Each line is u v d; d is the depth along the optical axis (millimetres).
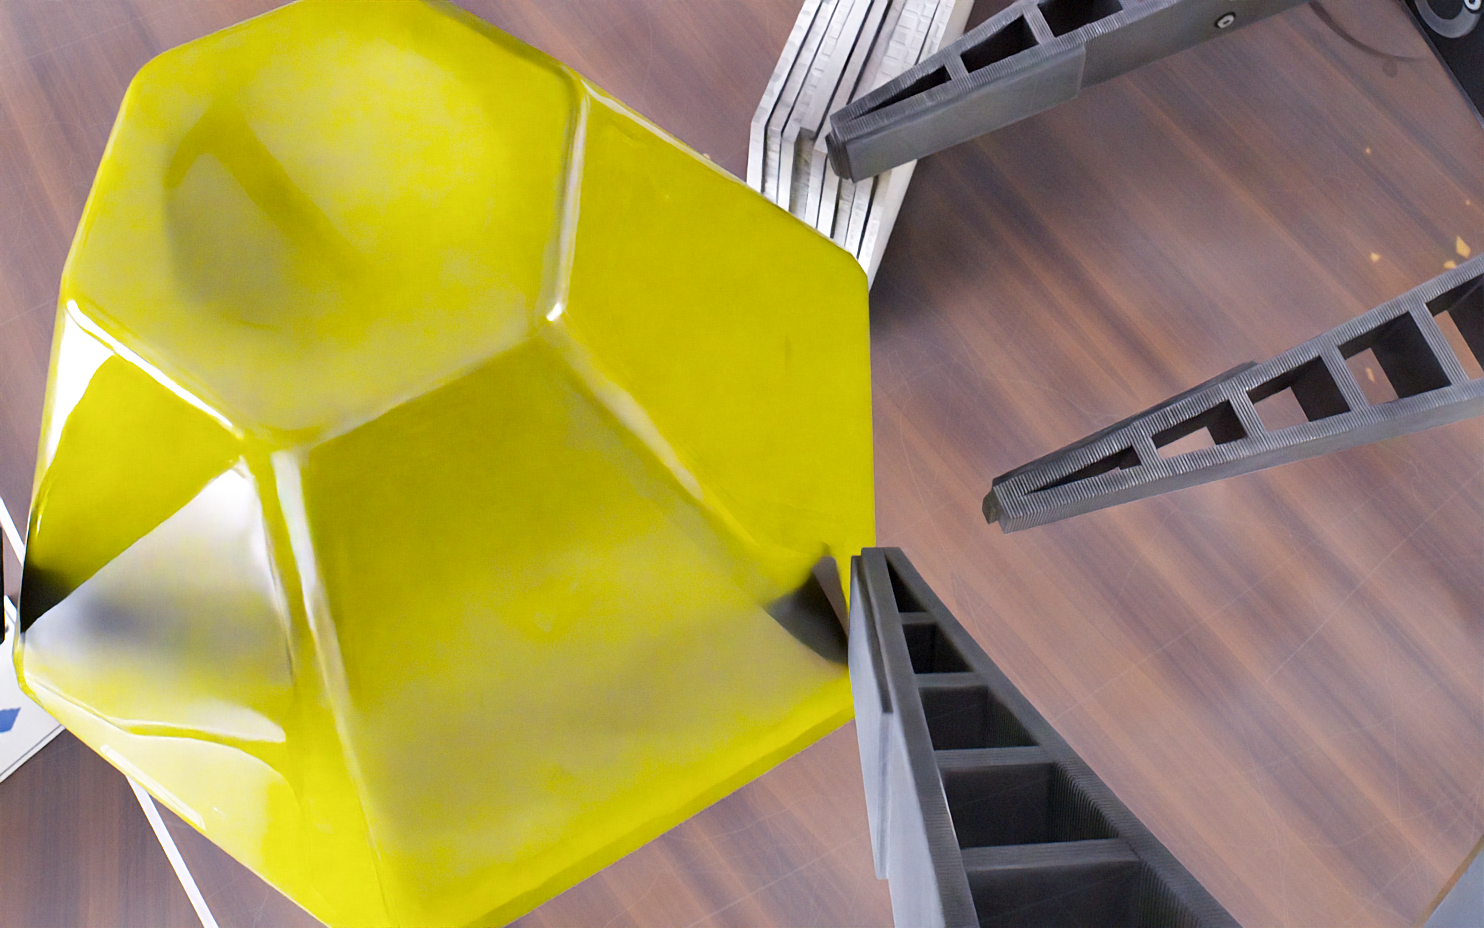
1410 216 300
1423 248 296
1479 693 242
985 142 297
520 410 92
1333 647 244
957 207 287
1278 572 251
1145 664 238
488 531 95
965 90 171
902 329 270
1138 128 304
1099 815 79
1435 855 224
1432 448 269
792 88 196
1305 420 270
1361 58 323
